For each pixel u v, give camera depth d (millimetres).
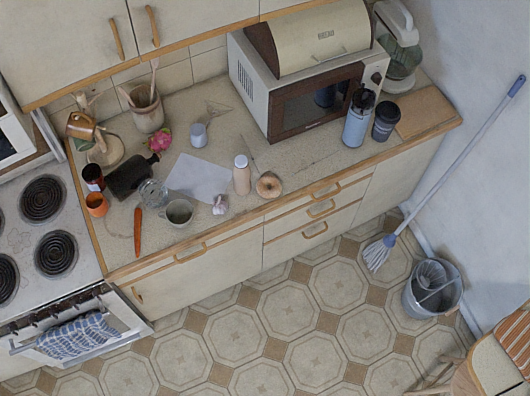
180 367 2124
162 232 1477
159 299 1879
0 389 1995
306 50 1390
